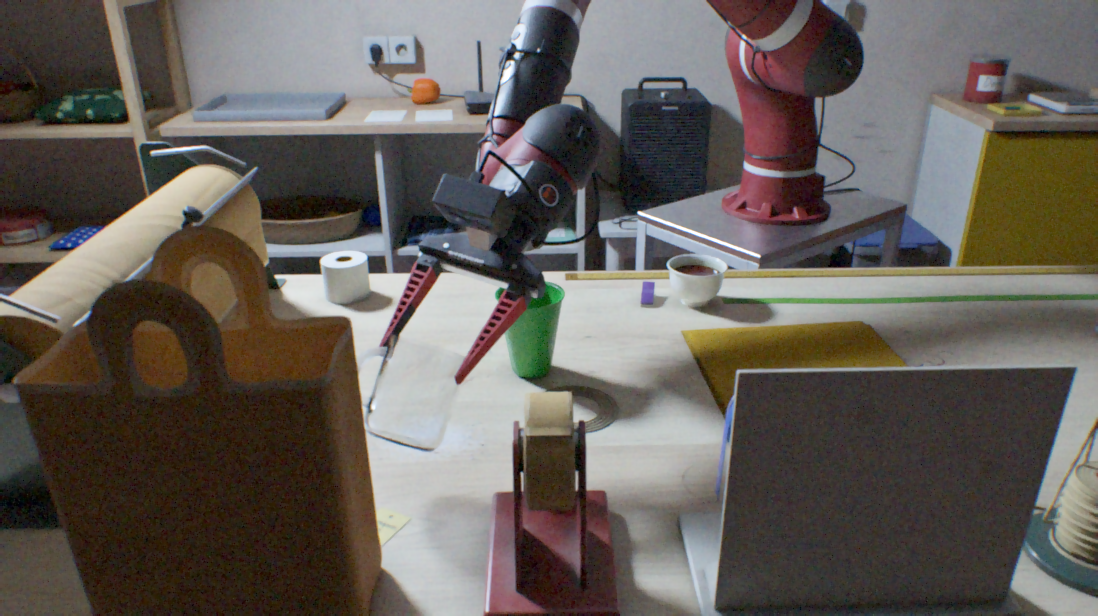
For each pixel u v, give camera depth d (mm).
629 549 742
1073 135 2376
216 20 2560
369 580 673
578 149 906
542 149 887
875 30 2624
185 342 525
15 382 536
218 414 549
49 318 716
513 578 679
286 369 643
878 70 2679
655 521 777
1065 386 579
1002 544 640
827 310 1197
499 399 976
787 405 579
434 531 765
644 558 732
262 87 2652
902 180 2841
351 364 618
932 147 2710
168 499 579
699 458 868
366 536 668
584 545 658
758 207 1570
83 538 590
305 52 2609
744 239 1468
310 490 576
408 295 838
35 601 685
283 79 2643
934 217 2704
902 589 657
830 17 1228
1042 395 581
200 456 564
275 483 576
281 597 621
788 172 1529
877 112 2738
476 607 680
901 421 588
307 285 1285
